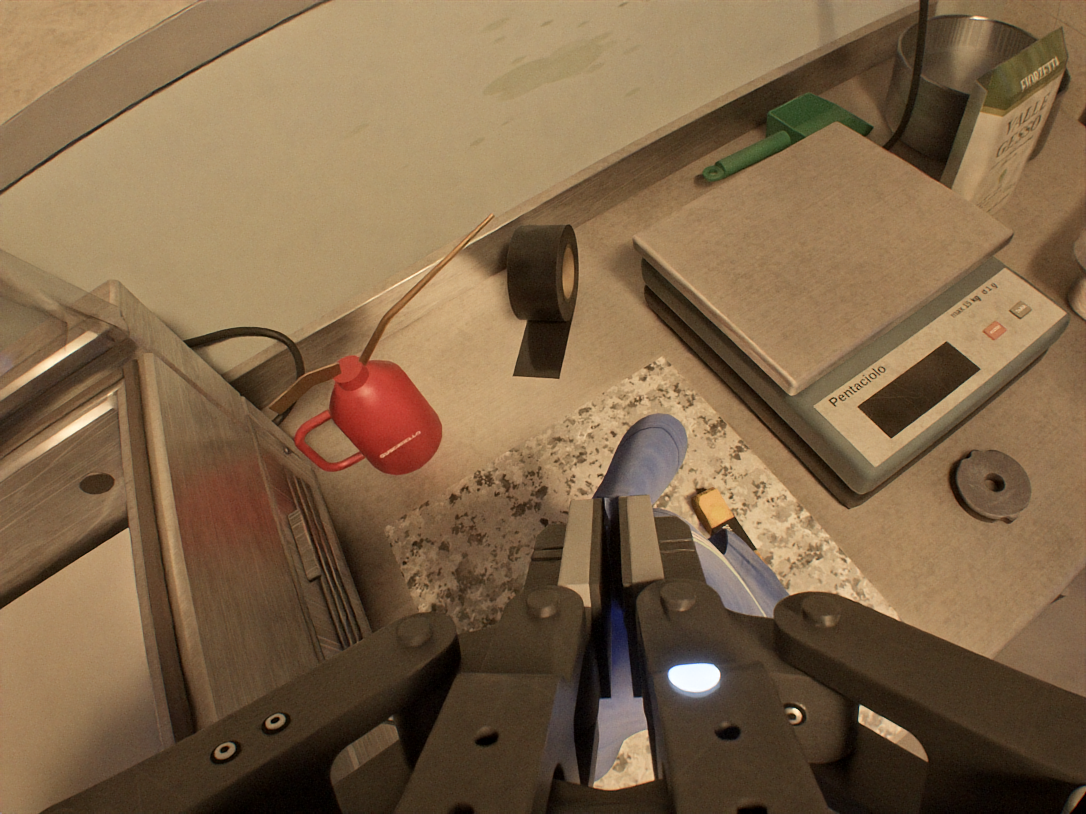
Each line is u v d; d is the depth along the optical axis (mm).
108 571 391
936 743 55
